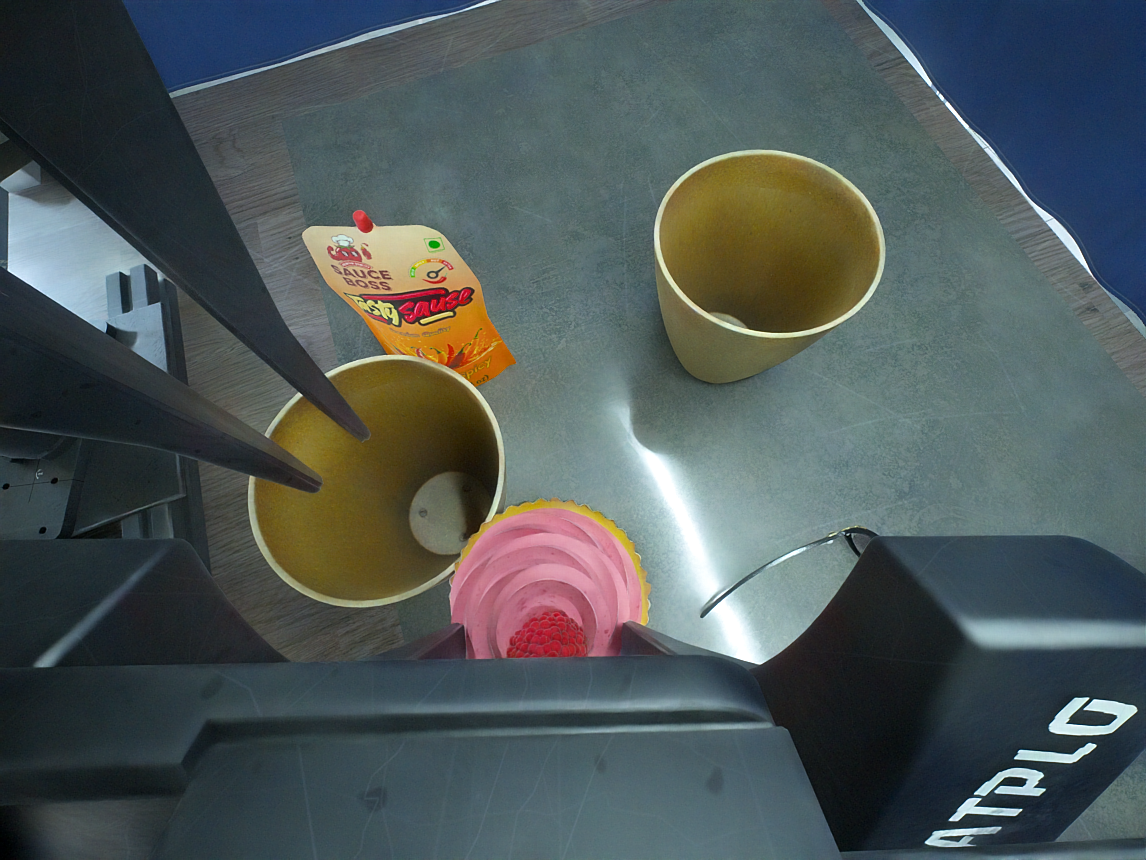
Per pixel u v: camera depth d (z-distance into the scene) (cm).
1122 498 41.8
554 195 54.6
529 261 51.9
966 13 51.7
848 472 43.5
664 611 40.5
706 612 39.4
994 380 45.6
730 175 36.6
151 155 6.1
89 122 5.5
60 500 40.0
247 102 61.3
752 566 41.3
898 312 48.2
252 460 9.6
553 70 60.7
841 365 46.7
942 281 49.1
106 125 5.6
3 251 120.4
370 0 61.4
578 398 46.8
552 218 53.6
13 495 40.3
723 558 41.6
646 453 44.8
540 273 51.4
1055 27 45.0
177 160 6.4
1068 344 46.4
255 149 58.8
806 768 5.1
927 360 46.5
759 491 43.3
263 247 54.2
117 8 5.1
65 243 55.5
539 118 58.3
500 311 50.2
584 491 44.0
